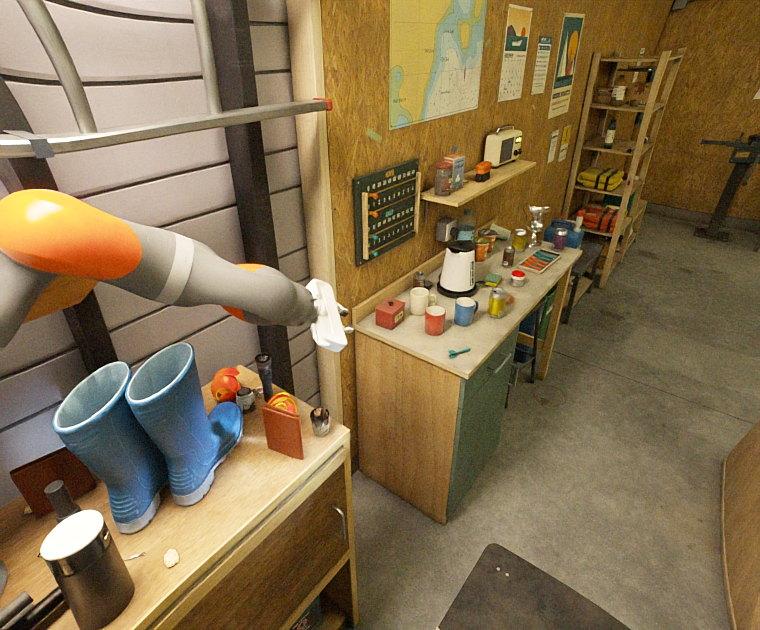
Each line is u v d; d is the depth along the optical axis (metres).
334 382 1.856
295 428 1.022
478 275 2.190
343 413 1.982
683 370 2.960
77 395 0.813
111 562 0.740
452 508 1.959
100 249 0.703
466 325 1.788
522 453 2.368
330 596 1.661
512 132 2.295
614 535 1.963
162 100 1.063
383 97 1.553
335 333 1.081
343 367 1.867
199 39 0.937
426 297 1.826
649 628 1.679
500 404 2.086
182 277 0.830
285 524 1.049
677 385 2.830
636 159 3.375
